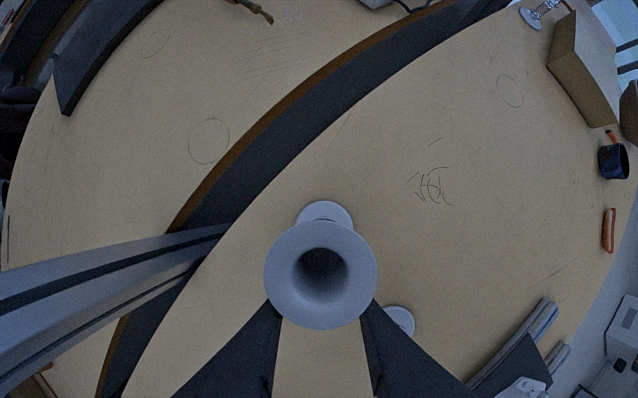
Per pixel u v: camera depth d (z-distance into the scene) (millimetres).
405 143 316
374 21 286
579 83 290
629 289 1649
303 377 339
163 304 594
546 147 350
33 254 218
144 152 266
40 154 197
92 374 279
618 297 1587
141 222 278
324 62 288
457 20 544
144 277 182
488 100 324
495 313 371
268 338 81
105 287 126
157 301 521
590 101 301
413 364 71
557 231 374
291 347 330
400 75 303
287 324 325
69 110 200
